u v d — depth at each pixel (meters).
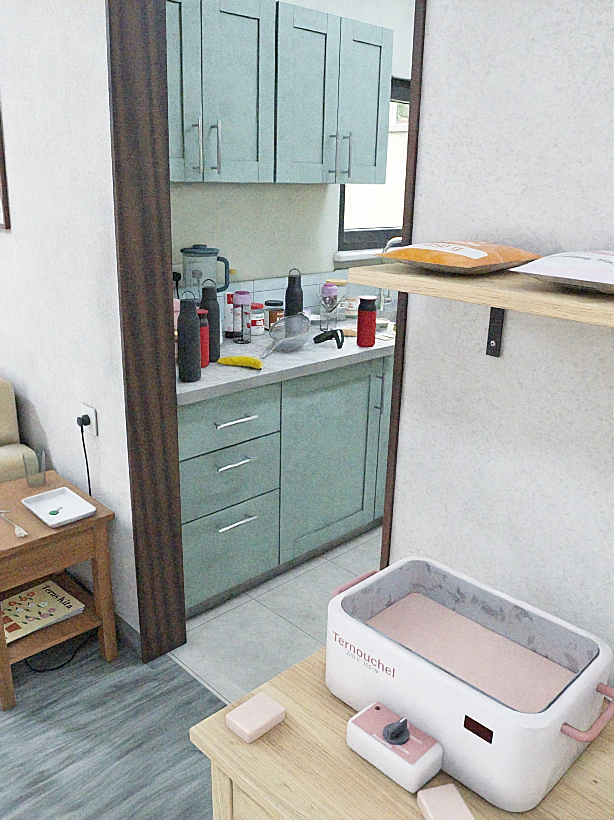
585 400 0.969
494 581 1.146
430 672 0.859
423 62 1.040
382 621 1.052
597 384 0.952
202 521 2.296
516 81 0.943
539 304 0.734
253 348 2.624
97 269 1.885
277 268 3.018
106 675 2.122
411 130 1.075
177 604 2.214
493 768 0.813
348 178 2.723
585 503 1.000
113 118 1.672
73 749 1.835
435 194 1.075
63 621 2.116
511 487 1.086
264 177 2.431
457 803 0.811
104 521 2.023
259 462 2.417
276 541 2.581
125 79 1.668
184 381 2.180
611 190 0.883
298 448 2.553
